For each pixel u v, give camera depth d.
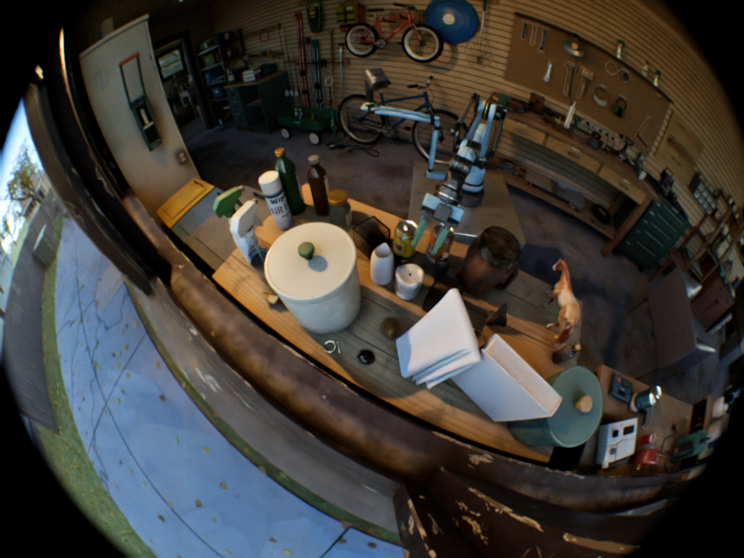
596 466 0.297
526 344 0.556
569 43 0.956
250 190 1.136
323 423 0.397
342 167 2.473
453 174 0.521
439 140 2.206
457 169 0.513
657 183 1.143
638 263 1.711
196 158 2.936
